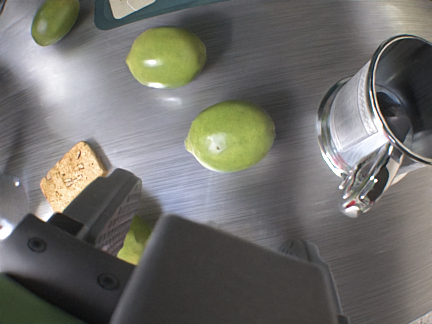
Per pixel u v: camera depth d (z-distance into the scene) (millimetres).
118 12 307
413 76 223
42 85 323
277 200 286
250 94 296
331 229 279
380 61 217
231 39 302
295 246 121
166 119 303
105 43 317
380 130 172
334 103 256
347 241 276
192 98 301
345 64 288
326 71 290
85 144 302
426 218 268
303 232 281
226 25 304
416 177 272
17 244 58
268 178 288
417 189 271
